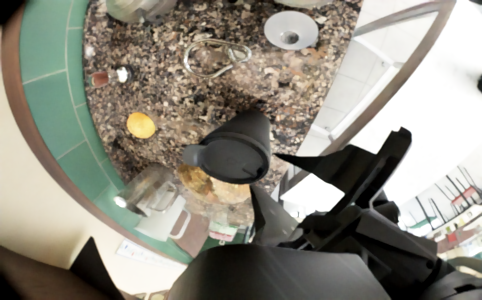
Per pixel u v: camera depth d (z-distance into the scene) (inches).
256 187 6.37
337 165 2.97
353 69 33.07
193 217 46.70
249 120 8.20
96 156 11.89
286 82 8.91
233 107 10.62
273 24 5.24
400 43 23.59
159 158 15.63
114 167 14.27
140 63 8.79
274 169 13.98
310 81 8.60
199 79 9.48
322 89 8.79
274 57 7.94
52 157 6.53
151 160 16.16
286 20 5.13
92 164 11.50
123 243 16.87
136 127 11.39
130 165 16.79
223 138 6.32
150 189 13.48
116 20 5.87
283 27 5.91
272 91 9.46
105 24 5.38
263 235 3.89
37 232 4.00
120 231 16.31
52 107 5.66
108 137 12.13
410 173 11.78
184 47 7.93
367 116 10.19
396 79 8.06
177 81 9.70
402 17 7.72
